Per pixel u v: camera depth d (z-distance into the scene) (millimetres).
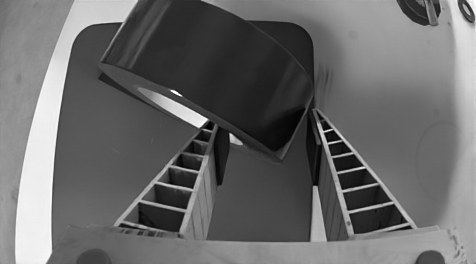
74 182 205
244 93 114
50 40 1254
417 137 200
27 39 1268
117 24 223
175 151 205
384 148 200
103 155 207
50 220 203
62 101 215
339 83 209
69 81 218
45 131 215
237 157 202
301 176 198
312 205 197
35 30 1272
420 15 202
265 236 193
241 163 202
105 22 227
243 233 194
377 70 209
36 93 1214
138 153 206
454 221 187
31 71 1235
